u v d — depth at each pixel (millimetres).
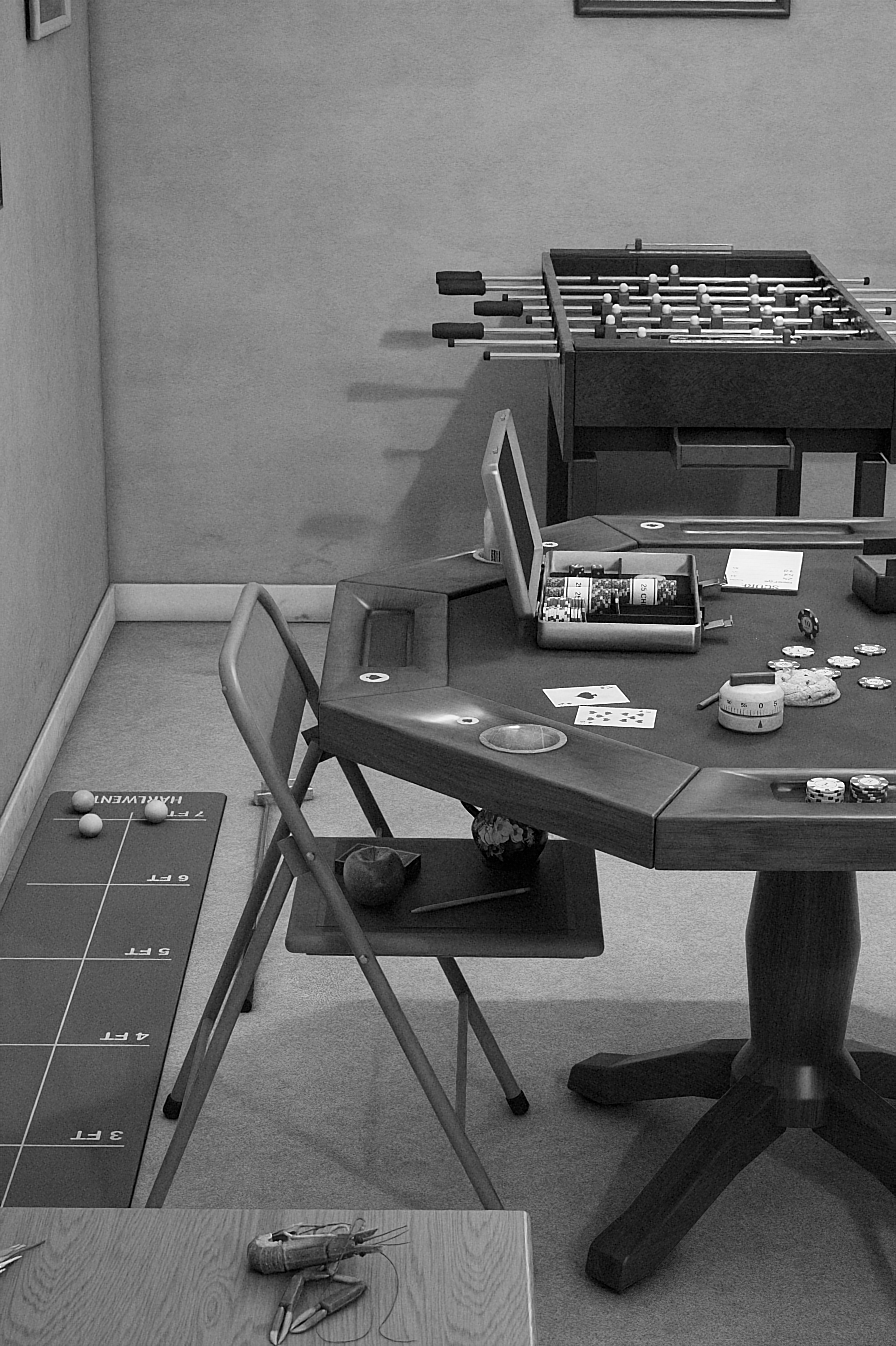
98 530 5551
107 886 4257
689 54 5369
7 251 4377
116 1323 1656
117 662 5464
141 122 5413
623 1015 3807
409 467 5655
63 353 5027
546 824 2616
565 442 4377
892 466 5656
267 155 5436
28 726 4630
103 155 5435
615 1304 3041
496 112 5407
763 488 5672
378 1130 3457
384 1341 1638
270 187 5457
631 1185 3317
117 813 4583
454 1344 1635
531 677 2960
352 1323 1658
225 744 4962
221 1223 1779
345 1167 3358
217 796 4670
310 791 4666
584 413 4361
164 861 4365
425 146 5430
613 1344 2959
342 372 5587
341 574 5734
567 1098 3550
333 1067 3637
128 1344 1632
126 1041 3699
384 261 5509
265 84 5388
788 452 4327
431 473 5660
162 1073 3615
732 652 3058
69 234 5095
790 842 2511
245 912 3385
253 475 5661
